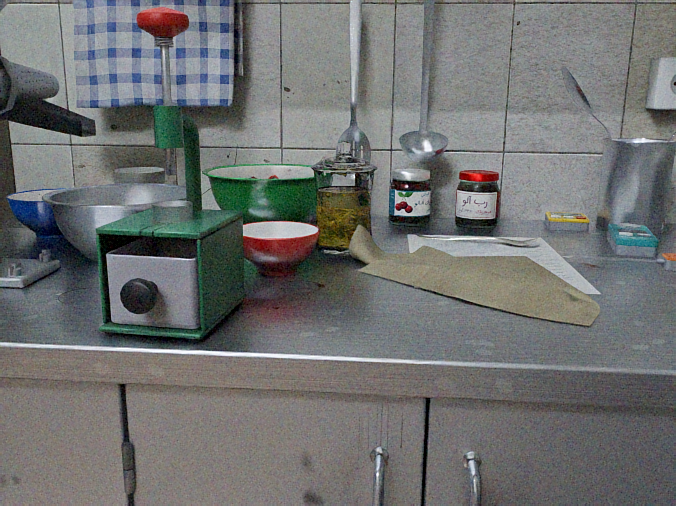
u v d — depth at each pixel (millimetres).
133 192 952
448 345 577
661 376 530
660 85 1061
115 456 613
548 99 1124
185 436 601
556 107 1126
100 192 933
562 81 1115
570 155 1143
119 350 564
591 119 1126
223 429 596
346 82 1144
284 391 582
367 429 585
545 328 622
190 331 582
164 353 561
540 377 538
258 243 753
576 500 585
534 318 650
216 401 590
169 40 577
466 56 1118
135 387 593
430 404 575
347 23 1120
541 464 579
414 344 579
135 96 1115
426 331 611
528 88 1122
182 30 577
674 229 1098
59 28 1163
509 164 1155
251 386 562
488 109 1136
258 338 589
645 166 1014
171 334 579
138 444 607
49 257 799
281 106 1166
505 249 938
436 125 1150
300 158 1183
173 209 601
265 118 1171
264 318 642
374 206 1193
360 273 807
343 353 557
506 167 1157
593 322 640
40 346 570
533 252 922
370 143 1166
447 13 1104
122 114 1190
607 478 577
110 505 626
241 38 1103
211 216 635
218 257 606
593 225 1126
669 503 578
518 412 569
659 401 535
